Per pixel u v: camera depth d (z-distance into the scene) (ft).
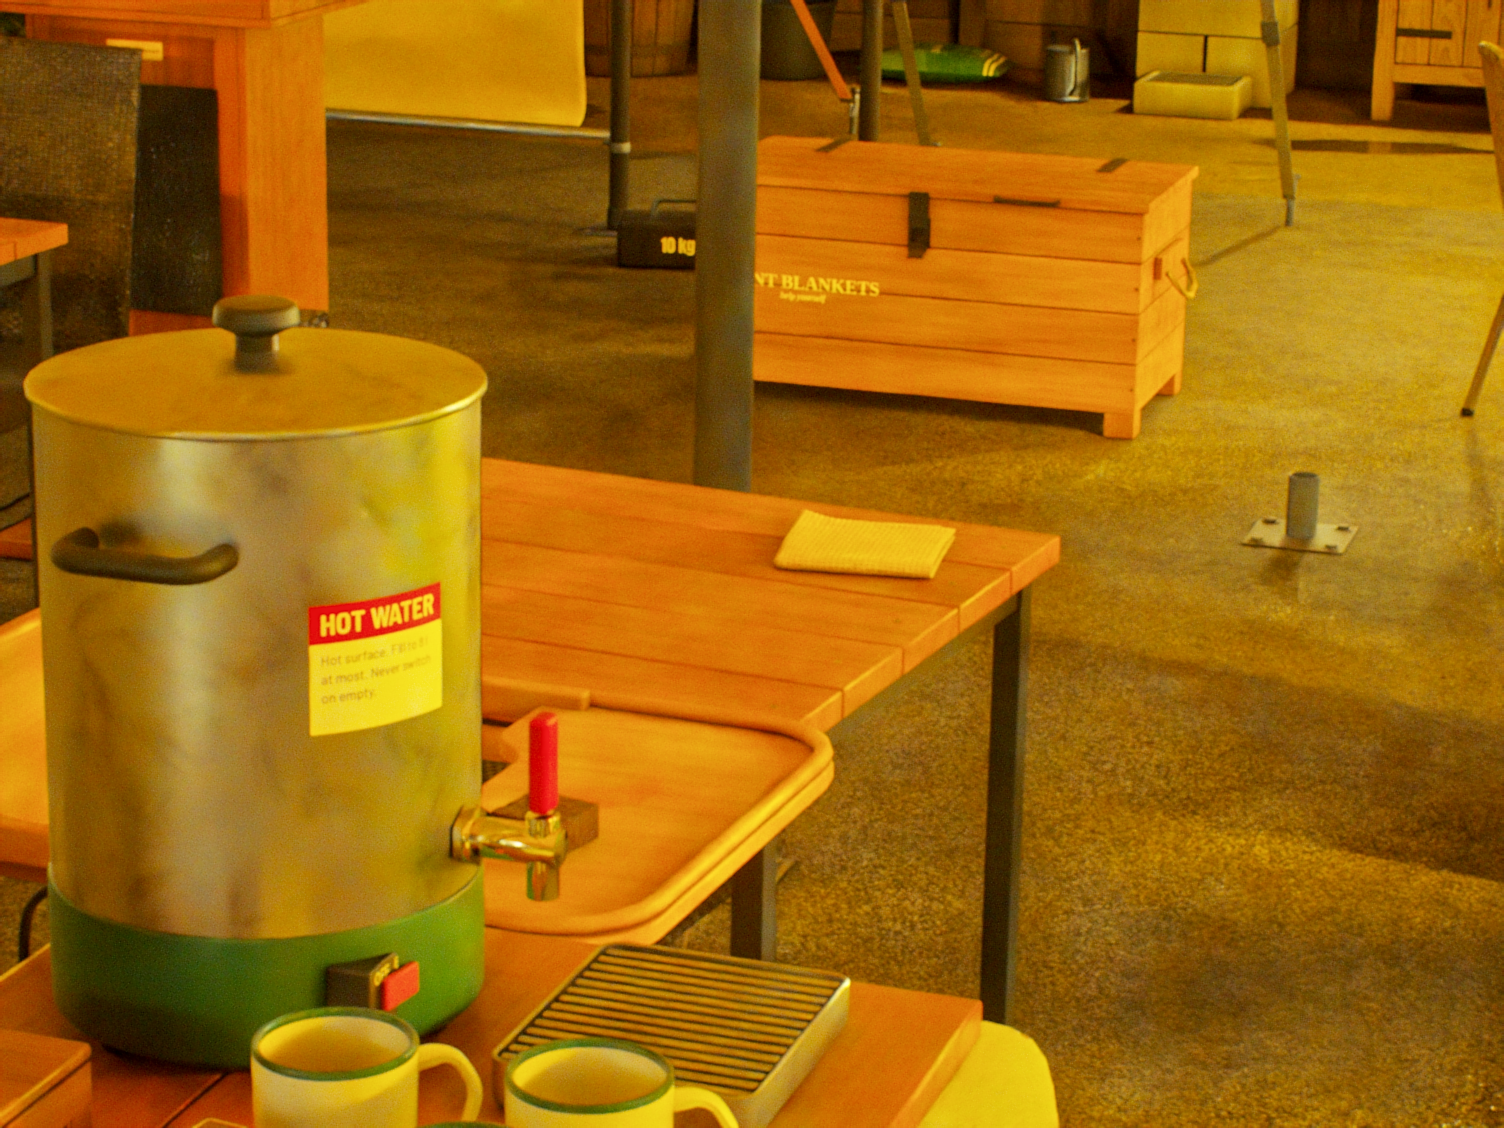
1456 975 14.379
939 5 39.249
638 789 8.795
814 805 16.175
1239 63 36.607
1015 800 11.781
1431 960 14.528
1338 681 18.095
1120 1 38.587
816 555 11.201
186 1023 6.199
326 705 6.061
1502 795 16.476
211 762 6.060
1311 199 31.554
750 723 9.251
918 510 21.152
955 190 22.825
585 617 10.653
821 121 35.317
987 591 11.046
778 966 6.565
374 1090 5.587
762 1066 6.142
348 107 30.220
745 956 9.919
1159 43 36.818
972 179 23.200
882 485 21.699
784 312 23.458
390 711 6.133
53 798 6.324
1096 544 20.501
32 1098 5.701
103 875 6.209
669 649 10.360
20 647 8.826
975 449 22.606
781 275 23.397
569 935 7.878
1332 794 16.446
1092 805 16.243
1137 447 22.732
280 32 19.156
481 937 6.532
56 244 16.461
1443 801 16.382
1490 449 22.848
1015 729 11.700
